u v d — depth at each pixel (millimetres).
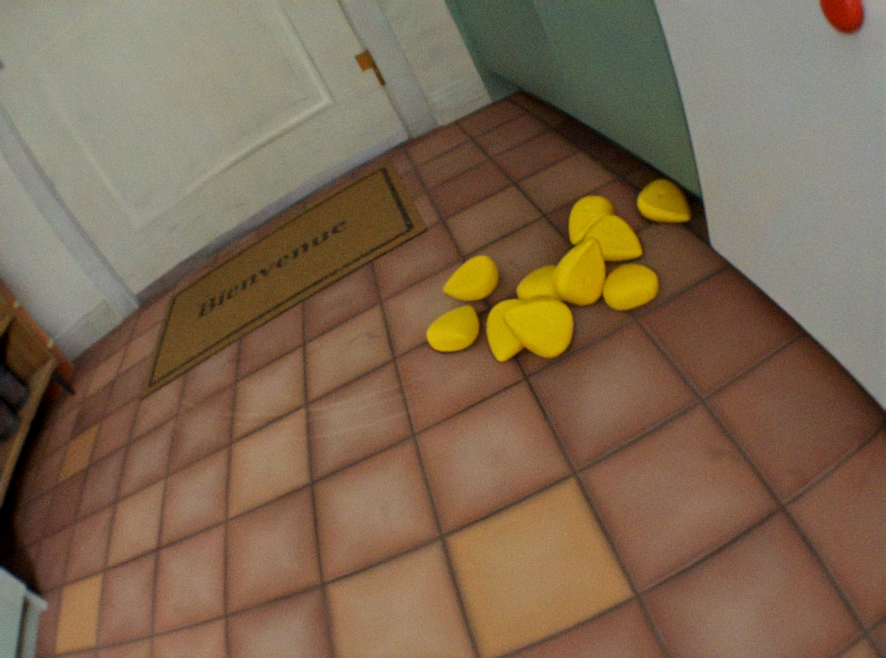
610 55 659
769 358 547
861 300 369
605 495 523
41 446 1179
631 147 771
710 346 598
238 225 1493
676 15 431
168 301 1423
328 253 1168
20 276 1339
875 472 392
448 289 853
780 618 349
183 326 1242
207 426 897
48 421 1274
